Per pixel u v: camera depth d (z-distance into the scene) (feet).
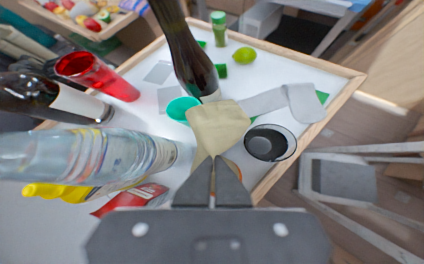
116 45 5.862
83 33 2.672
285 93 1.171
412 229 2.968
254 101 1.184
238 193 0.347
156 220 0.263
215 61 1.397
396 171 3.114
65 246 0.973
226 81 1.301
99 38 2.687
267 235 0.243
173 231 0.245
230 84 1.285
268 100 1.162
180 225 0.256
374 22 2.939
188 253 0.215
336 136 3.776
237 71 1.327
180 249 0.220
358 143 3.657
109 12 2.859
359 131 3.756
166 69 1.431
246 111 1.129
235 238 0.237
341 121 3.898
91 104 1.087
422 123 3.523
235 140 0.555
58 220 1.038
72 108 0.969
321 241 0.241
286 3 2.302
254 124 1.129
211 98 0.976
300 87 1.126
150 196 0.801
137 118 1.267
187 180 0.390
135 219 0.265
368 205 2.805
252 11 3.635
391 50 2.860
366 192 2.615
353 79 1.105
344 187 2.680
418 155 2.903
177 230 0.247
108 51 5.820
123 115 1.295
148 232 0.243
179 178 1.048
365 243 2.972
